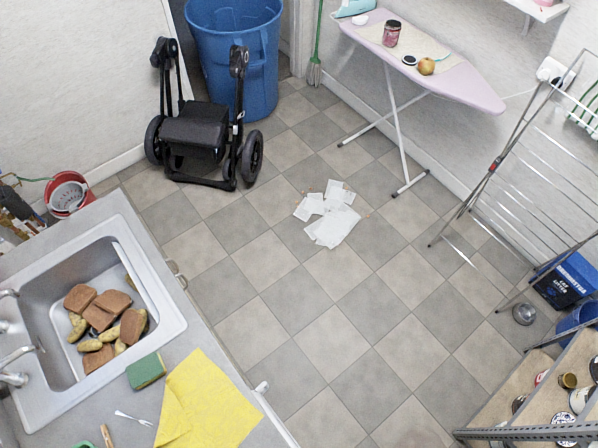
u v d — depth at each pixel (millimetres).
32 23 1487
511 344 1889
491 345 1887
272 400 1729
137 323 1088
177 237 2183
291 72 3018
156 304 1045
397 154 2574
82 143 2111
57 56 1669
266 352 1850
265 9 2383
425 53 1778
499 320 1960
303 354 1850
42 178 1907
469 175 2227
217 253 2136
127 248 1137
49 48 1616
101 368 943
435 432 1662
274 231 2223
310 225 2252
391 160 2543
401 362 1838
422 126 2332
